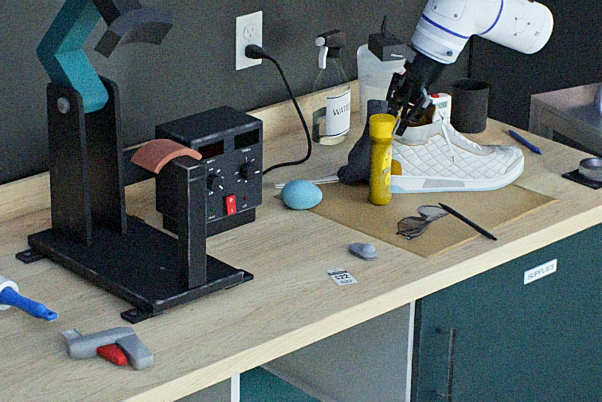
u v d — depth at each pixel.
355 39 3.906
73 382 2.786
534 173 3.619
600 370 3.703
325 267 3.190
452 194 3.509
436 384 3.320
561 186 3.558
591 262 3.552
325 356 3.444
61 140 3.149
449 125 3.501
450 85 4.181
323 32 3.830
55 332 2.939
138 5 2.979
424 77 3.345
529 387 3.539
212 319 2.993
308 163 3.644
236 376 2.972
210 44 3.614
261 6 3.679
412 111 3.348
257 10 3.675
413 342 3.258
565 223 3.407
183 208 2.973
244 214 3.343
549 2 4.468
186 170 2.938
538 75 4.531
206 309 3.027
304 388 3.493
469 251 3.265
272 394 3.399
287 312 3.023
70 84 3.108
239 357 2.887
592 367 3.678
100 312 3.009
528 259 3.399
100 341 2.860
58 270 3.156
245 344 2.913
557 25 4.520
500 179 3.526
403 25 4.001
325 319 3.006
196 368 2.835
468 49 4.185
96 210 3.269
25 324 2.963
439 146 3.491
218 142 3.220
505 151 3.548
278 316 3.008
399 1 3.966
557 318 3.531
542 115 3.926
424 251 3.260
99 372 2.817
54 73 3.137
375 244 3.285
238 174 3.284
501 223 3.384
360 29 3.907
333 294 3.090
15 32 3.270
